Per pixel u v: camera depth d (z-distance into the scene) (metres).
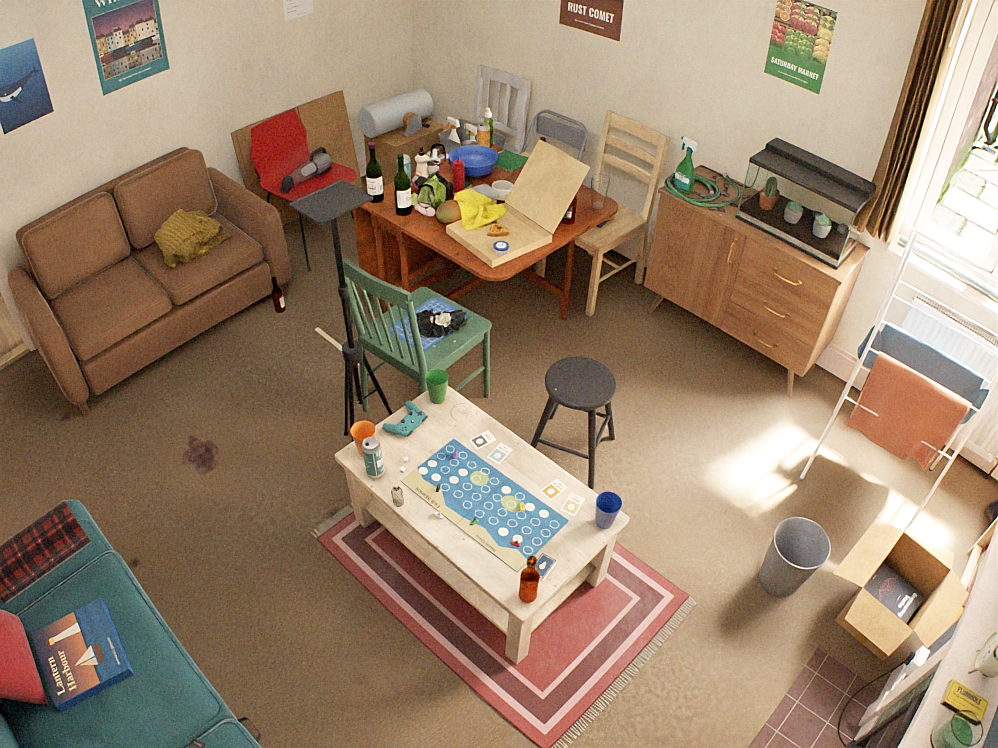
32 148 3.001
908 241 2.416
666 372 3.573
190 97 3.593
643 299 3.989
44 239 3.043
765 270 3.132
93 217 3.207
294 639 2.505
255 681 2.369
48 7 2.665
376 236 3.394
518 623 2.232
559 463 3.146
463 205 3.098
